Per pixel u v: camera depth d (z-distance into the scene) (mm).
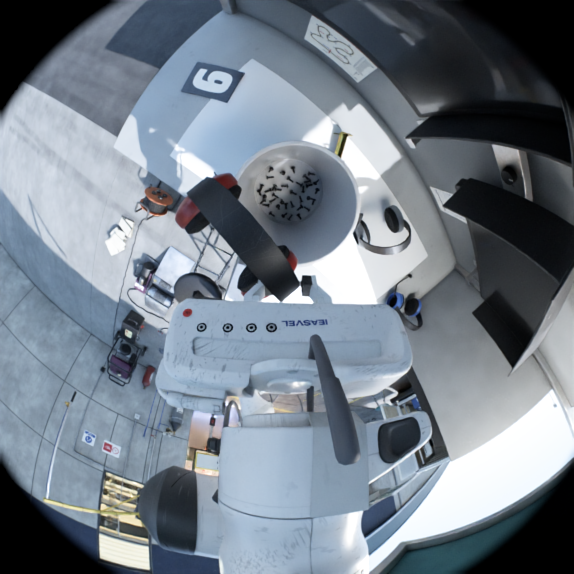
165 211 1333
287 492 52
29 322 1281
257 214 558
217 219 138
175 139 433
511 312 344
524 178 127
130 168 1156
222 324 143
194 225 219
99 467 1082
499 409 332
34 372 1040
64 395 1353
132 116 342
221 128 437
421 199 595
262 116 428
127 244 1575
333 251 443
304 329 145
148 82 715
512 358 342
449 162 337
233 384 112
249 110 413
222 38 234
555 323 177
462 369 550
